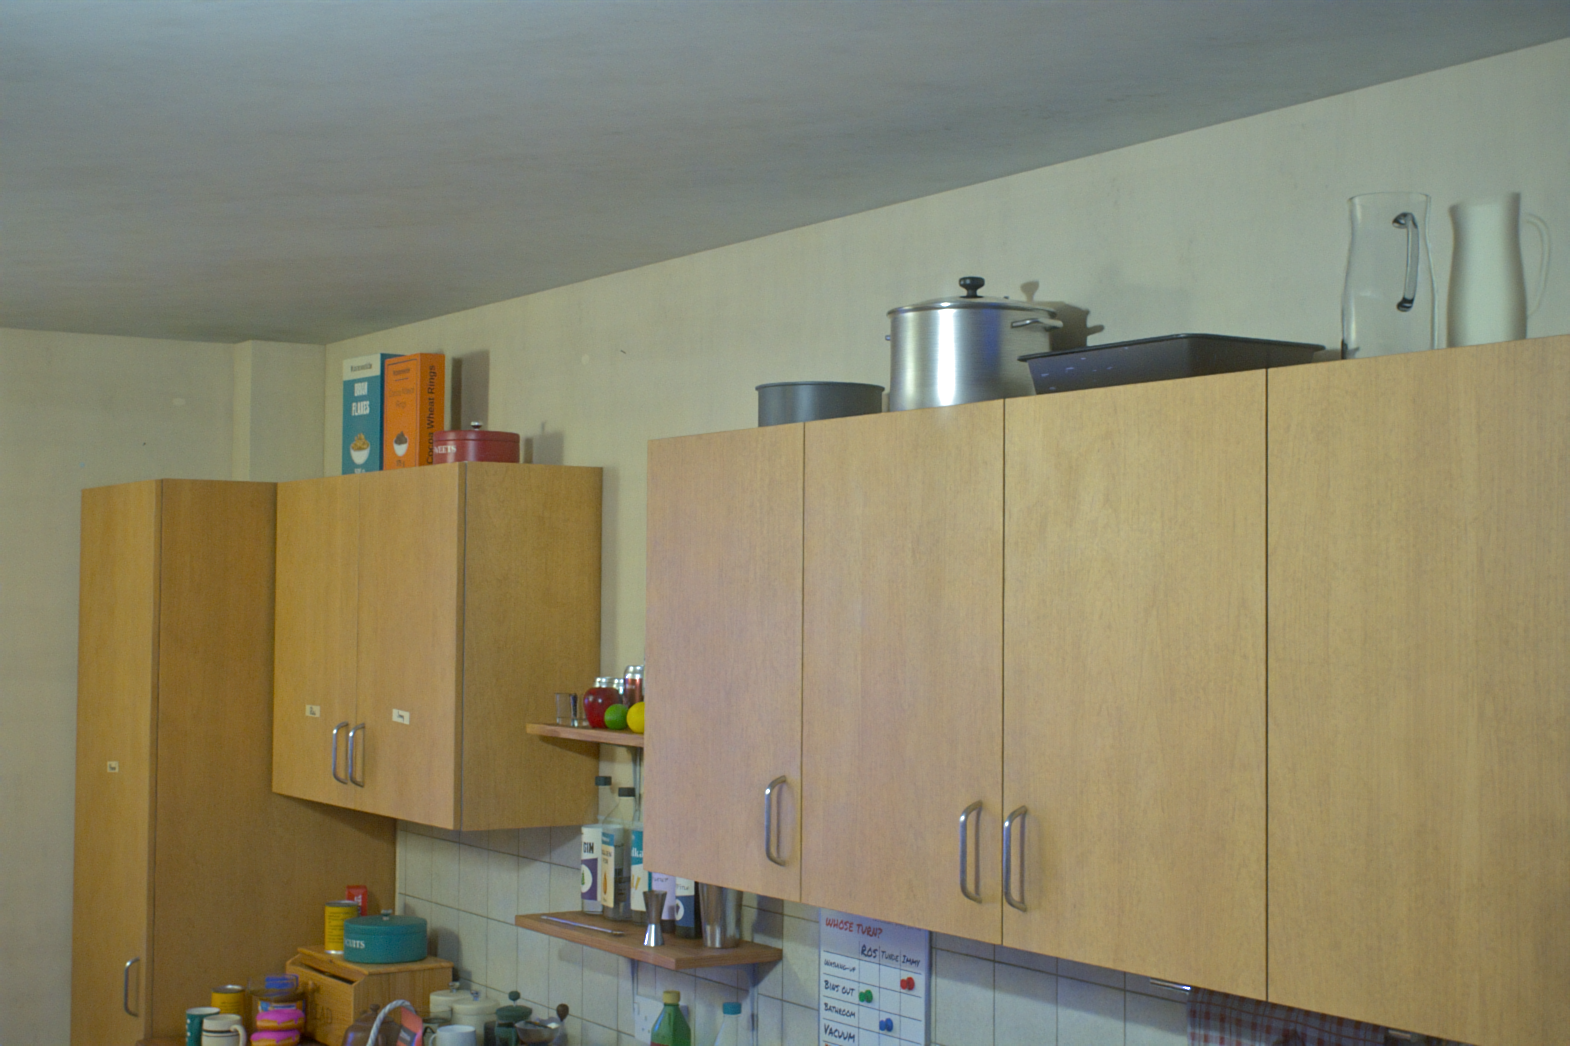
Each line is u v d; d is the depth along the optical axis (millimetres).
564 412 4736
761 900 4035
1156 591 2720
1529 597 2260
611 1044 4484
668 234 4079
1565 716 2220
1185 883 2664
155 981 5086
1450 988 2329
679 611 3676
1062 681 2862
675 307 4357
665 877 4148
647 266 4455
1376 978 2413
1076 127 3140
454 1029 4721
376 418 5154
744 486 3518
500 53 2742
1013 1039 3427
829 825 3294
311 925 5288
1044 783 2886
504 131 3197
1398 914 2390
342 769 4867
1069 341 3365
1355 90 2902
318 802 5306
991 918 2970
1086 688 2823
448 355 5237
